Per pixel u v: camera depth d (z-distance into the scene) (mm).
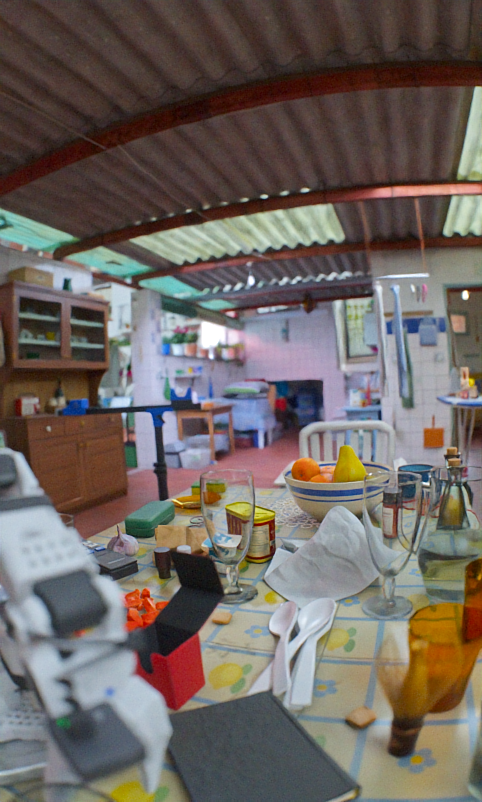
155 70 1747
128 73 1678
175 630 394
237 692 371
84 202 3190
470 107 1953
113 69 1679
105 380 6026
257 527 718
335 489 830
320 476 906
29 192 2803
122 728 145
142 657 382
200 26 1441
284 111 2202
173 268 5344
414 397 4595
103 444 3929
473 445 5924
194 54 1598
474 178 2921
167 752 277
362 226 4233
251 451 6881
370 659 410
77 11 1174
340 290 7164
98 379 4307
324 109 2176
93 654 194
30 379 3572
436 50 1508
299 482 867
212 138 2503
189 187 3130
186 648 362
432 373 4518
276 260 4969
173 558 440
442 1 1150
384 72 1612
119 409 2124
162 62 1630
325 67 1714
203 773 238
